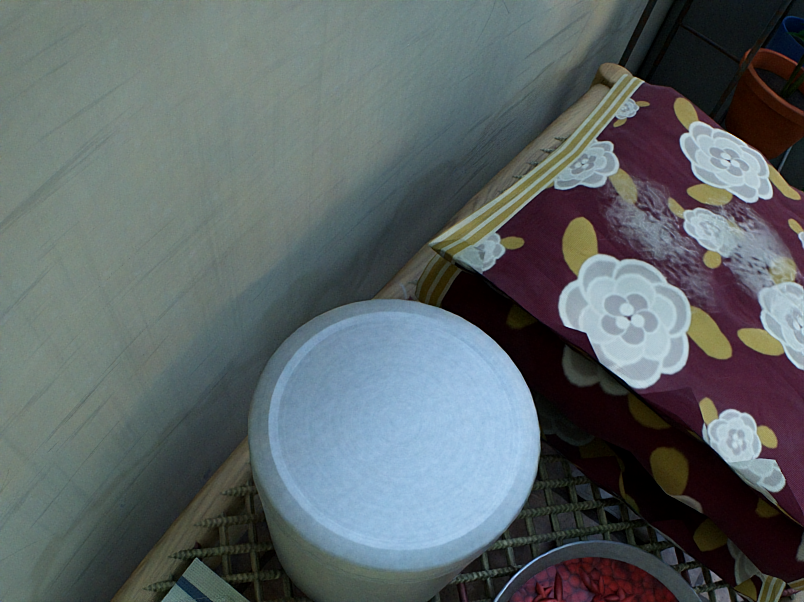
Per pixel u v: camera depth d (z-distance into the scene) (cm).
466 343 41.0
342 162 49.4
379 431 38.1
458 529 37.1
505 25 55.3
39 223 26.0
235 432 68.4
